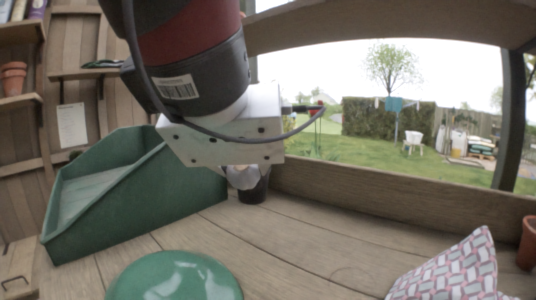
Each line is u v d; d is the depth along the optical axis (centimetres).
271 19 29.0
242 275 24.4
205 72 12.0
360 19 25.6
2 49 31.8
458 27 17.6
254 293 21.3
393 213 34.2
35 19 32.1
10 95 35.2
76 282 17.7
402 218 33.0
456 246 13.7
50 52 54.1
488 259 8.9
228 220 38.7
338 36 35.0
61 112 65.9
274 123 17.7
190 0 7.8
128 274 17.2
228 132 19.1
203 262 21.5
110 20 7.9
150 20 7.8
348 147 554.0
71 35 60.1
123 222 29.0
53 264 19.1
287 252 29.0
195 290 16.8
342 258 26.5
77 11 56.3
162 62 10.7
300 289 21.6
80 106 73.2
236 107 16.9
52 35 52.0
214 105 14.5
